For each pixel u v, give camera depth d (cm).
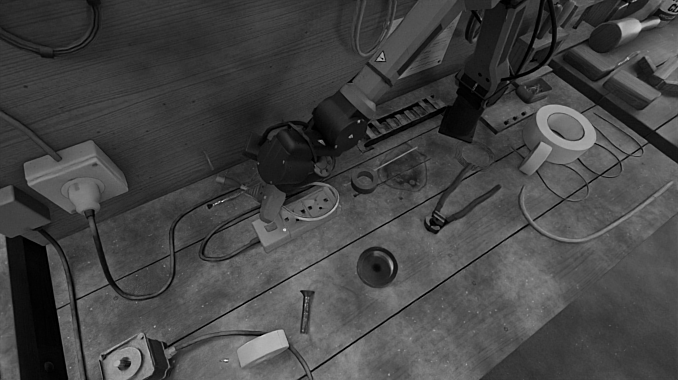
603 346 131.1
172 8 37.2
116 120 44.1
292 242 57.1
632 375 126.1
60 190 43.0
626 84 79.1
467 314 52.0
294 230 54.6
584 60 83.9
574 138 69.8
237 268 54.2
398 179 65.1
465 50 77.5
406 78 73.3
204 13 39.5
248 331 48.6
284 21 46.1
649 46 93.6
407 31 37.7
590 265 57.4
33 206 45.3
